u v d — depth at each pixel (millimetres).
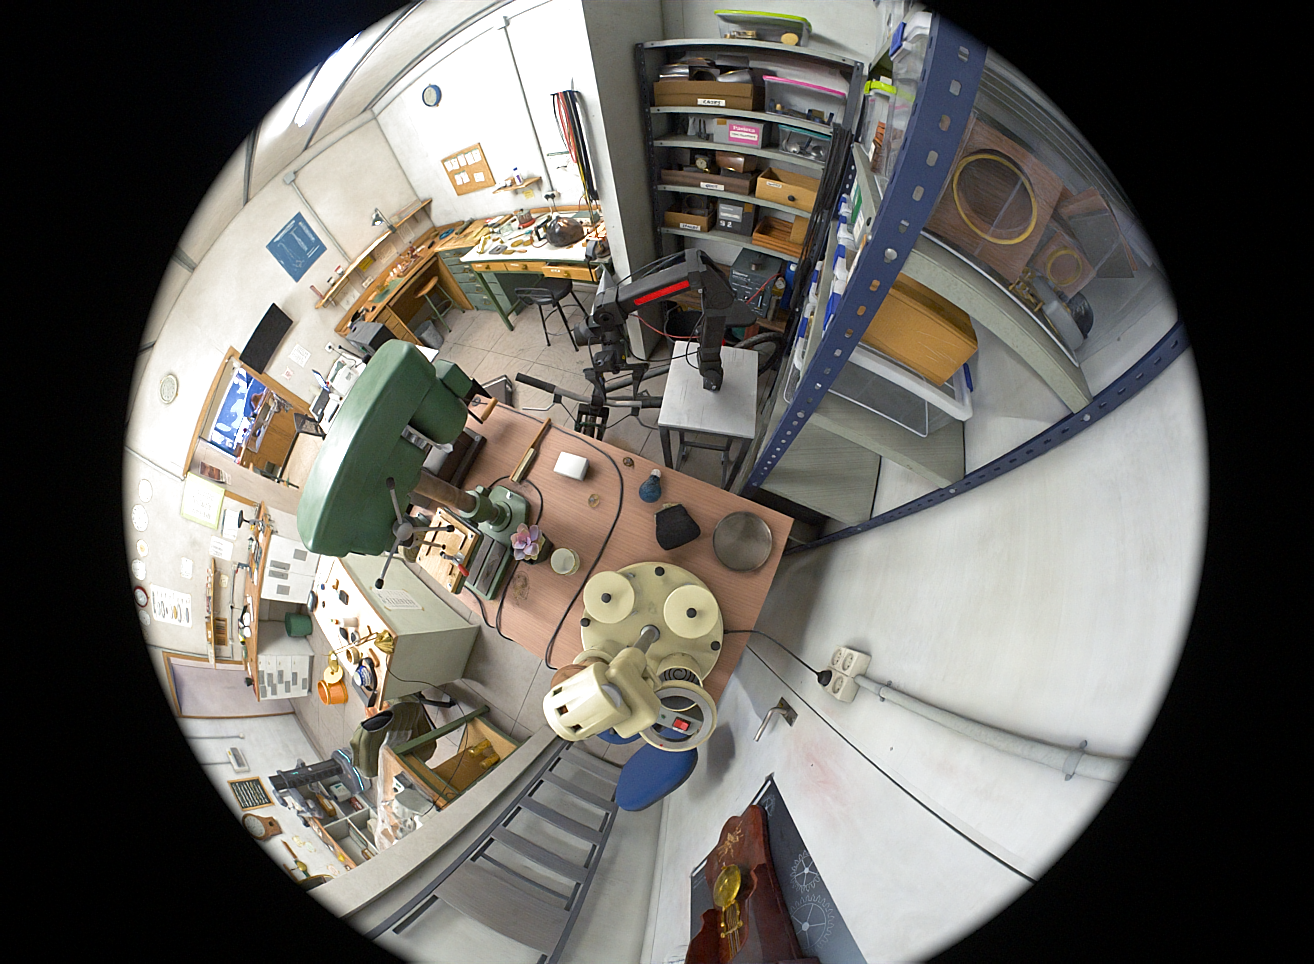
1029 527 227
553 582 778
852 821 237
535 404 2153
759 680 1056
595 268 1527
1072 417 141
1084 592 99
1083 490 133
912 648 395
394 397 337
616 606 549
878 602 581
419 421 427
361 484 321
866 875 115
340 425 303
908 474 650
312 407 1567
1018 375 282
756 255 1369
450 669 1422
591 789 1059
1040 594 172
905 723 303
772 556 767
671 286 551
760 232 1308
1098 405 95
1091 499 117
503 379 2116
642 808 629
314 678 1424
